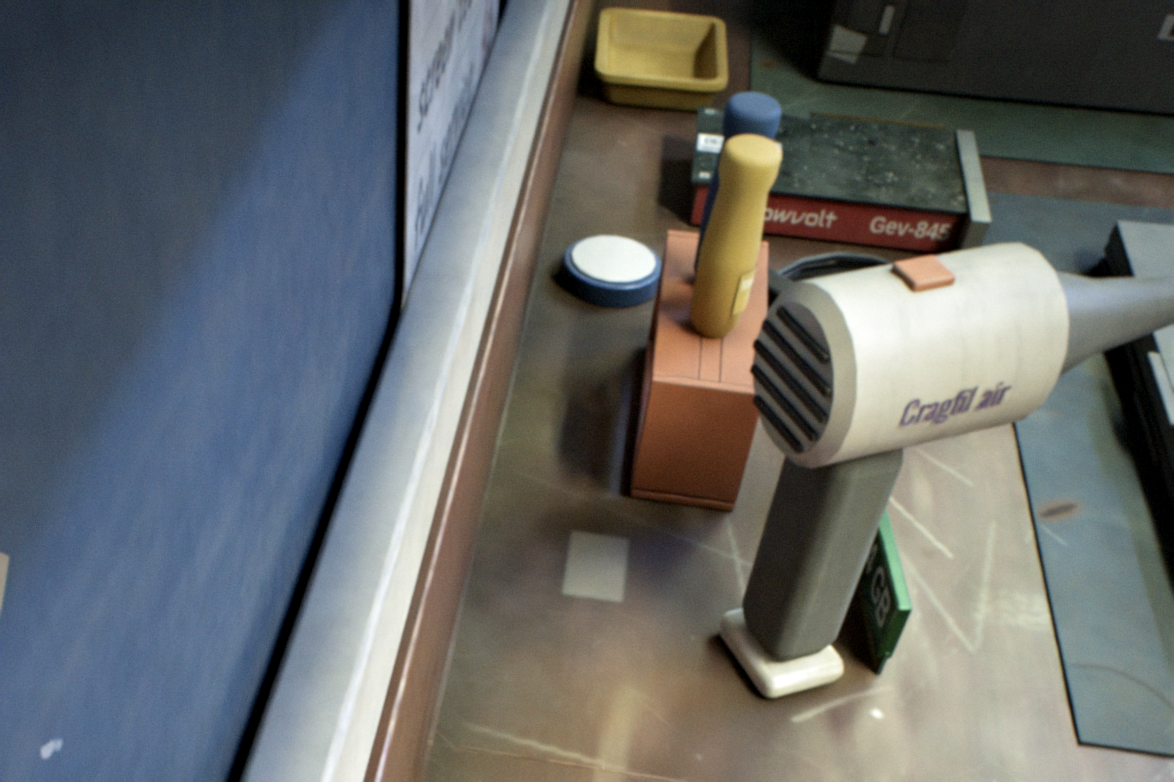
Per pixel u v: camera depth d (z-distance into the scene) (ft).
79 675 0.609
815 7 3.159
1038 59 2.833
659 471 1.918
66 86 0.509
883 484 1.481
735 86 2.927
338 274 1.050
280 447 0.938
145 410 0.646
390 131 1.184
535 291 2.332
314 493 1.081
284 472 0.962
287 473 0.972
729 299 1.820
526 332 2.244
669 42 3.000
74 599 0.589
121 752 0.685
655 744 1.643
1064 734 1.691
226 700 0.890
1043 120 2.861
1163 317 1.496
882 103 2.887
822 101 2.881
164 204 0.632
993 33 2.809
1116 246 2.390
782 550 1.584
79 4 0.511
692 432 1.860
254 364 0.836
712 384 1.807
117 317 0.592
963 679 1.748
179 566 0.738
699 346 1.869
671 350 1.857
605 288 2.284
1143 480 2.043
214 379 0.754
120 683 0.668
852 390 1.316
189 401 0.713
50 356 0.527
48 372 0.527
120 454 0.620
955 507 1.989
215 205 0.711
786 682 1.681
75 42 0.512
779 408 1.423
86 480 0.583
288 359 0.924
